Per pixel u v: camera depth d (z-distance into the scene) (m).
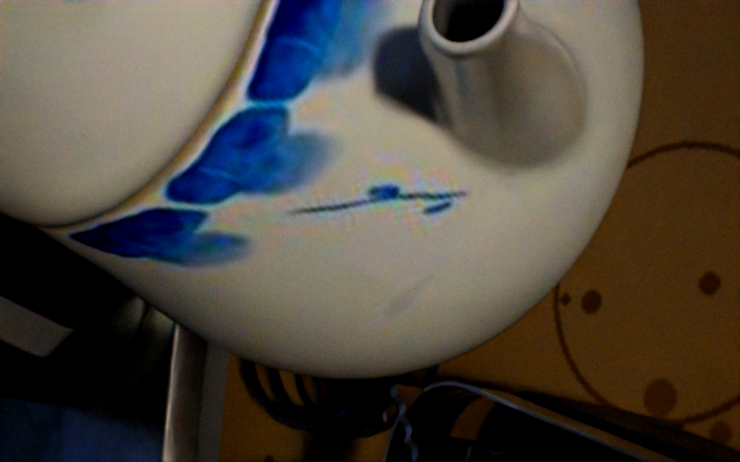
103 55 0.122
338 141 0.132
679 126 0.337
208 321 0.157
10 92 0.128
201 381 0.487
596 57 0.147
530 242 0.150
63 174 0.130
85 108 0.124
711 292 0.317
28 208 0.137
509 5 0.098
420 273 0.145
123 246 0.141
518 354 0.363
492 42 0.099
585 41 0.146
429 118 0.135
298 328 0.153
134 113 0.123
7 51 0.126
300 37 0.126
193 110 0.124
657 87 0.346
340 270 0.143
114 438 0.525
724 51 0.331
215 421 0.477
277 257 0.141
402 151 0.135
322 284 0.145
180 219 0.135
